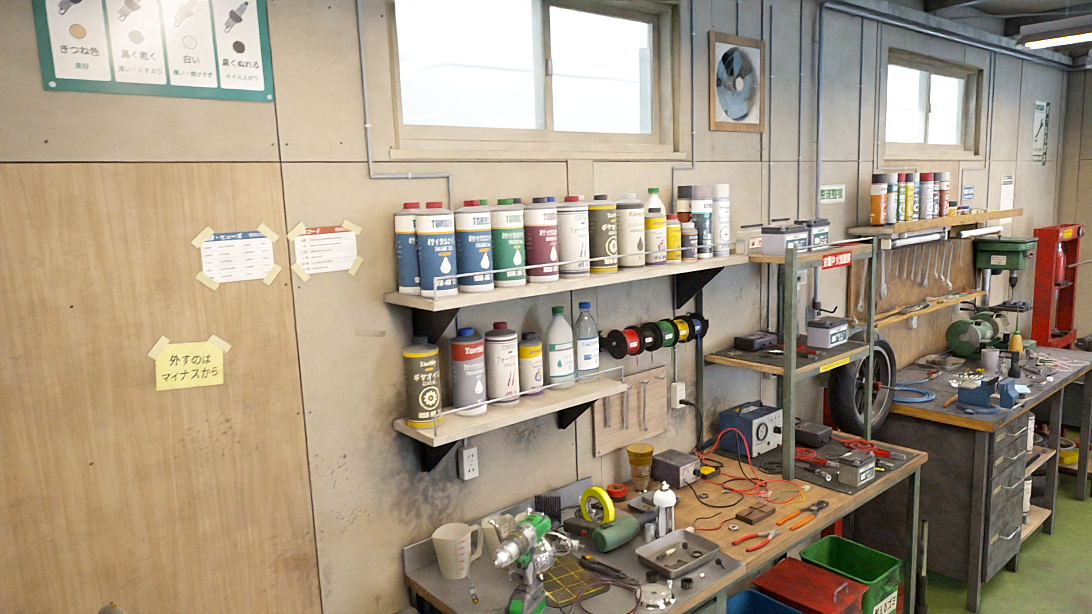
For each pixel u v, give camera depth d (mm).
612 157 2280
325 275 1708
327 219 1699
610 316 2347
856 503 2288
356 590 1838
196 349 1535
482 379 1872
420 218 1656
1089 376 3985
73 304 1386
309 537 1742
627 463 2467
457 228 1735
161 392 1501
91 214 1391
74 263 1381
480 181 1969
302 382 1696
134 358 1462
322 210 1689
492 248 1817
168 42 1448
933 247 3873
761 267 2880
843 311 3346
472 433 1779
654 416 2510
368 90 1734
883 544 3392
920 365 3794
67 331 1384
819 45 2950
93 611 1456
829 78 3079
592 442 2342
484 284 1746
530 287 1807
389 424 1856
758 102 2756
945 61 3818
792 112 2920
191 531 1565
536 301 2137
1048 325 4495
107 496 1454
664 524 2037
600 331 2312
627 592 1787
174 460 1529
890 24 3383
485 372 2040
